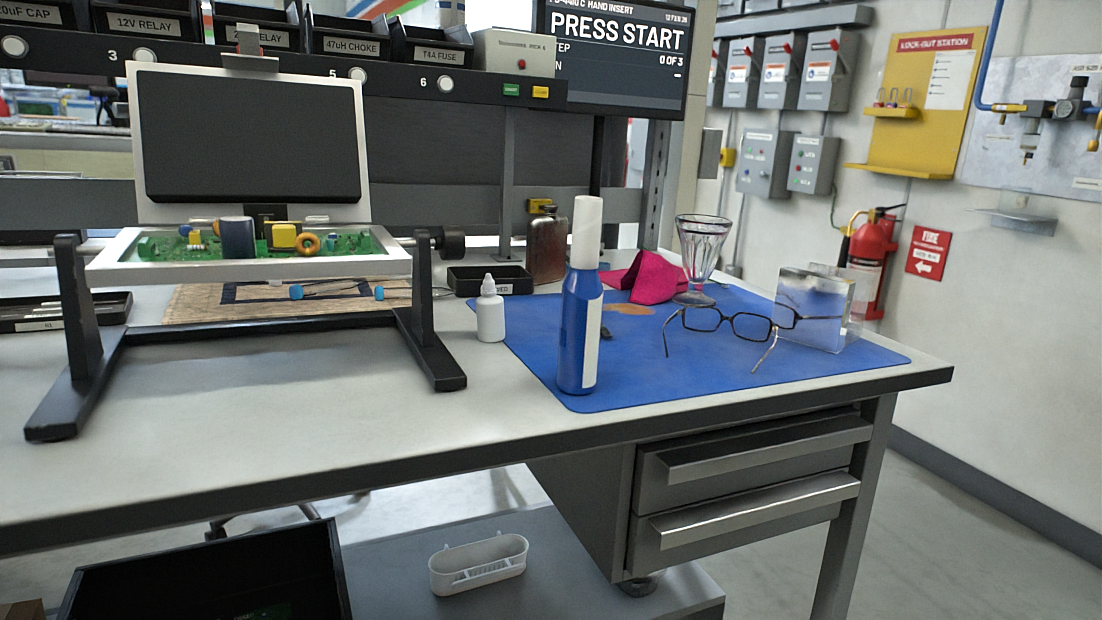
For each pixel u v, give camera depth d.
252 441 0.560
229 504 0.502
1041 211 2.003
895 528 2.042
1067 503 1.994
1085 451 1.939
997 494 2.182
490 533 1.403
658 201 1.451
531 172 1.405
